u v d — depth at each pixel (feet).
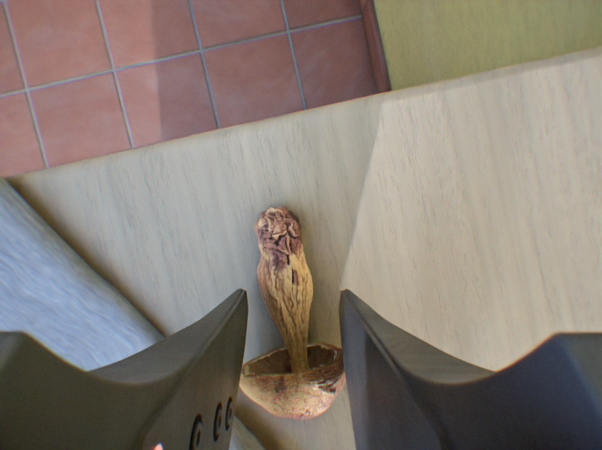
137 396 0.178
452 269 0.515
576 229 0.517
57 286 0.460
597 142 0.510
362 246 0.510
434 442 0.187
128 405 0.169
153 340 0.487
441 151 0.504
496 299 0.520
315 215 0.505
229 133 0.497
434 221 0.510
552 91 0.503
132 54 3.203
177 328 0.510
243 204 0.501
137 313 0.495
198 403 0.268
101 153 3.249
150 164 0.495
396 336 0.307
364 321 0.349
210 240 0.503
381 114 0.499
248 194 0.501
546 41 1.294
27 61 3.182
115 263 0.502
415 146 0.503
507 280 0.518
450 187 0.508
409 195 0.507
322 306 0.513
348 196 0.505
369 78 3.273
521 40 1.416
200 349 0.281
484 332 0.522
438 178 0.507
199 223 0.501
